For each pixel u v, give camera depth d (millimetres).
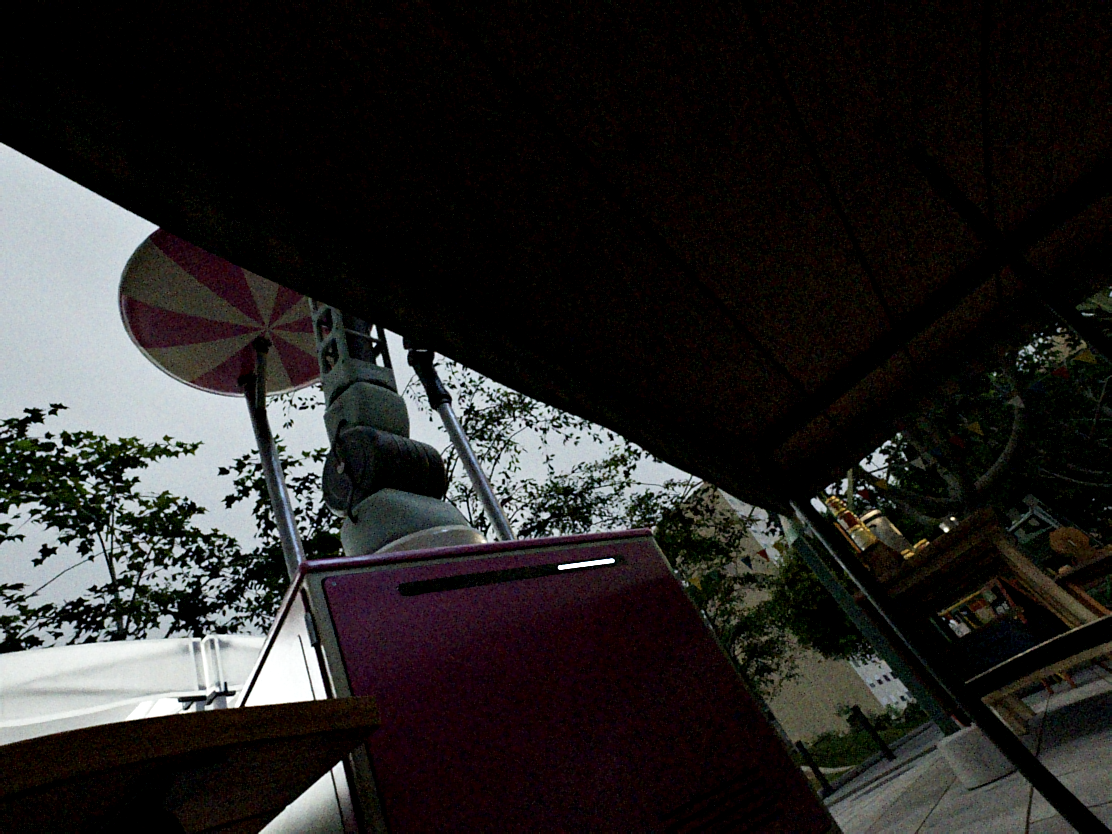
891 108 646
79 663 2953
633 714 705
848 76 592
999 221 900
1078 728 3116
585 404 664
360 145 444
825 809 748
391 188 476
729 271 720
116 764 371
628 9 458
